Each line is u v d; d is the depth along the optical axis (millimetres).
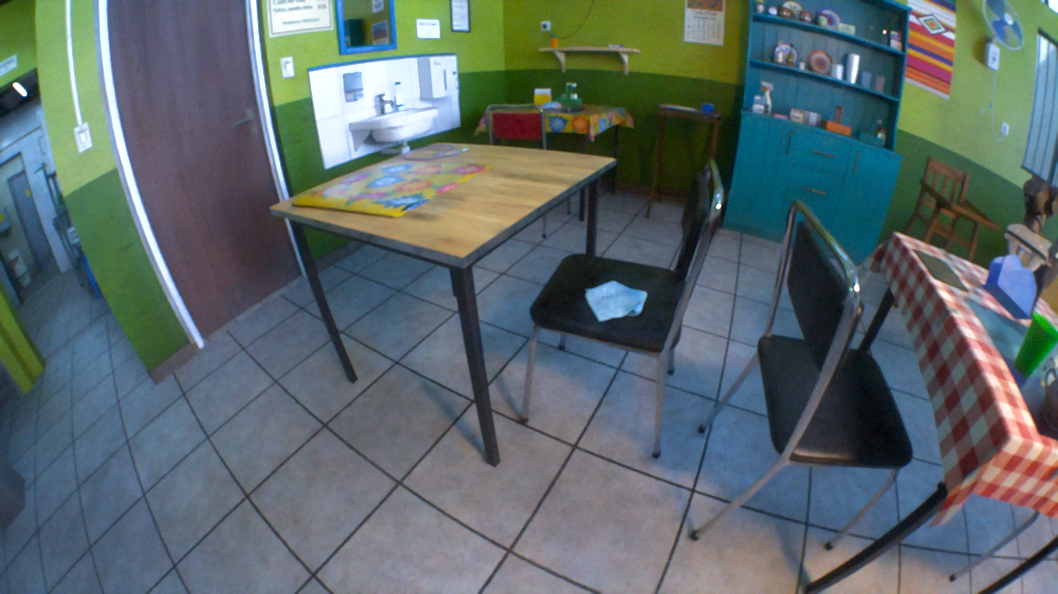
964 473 284
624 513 950
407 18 2046
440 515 955
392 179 1055
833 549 727
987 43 856
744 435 1132
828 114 2003
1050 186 257
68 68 499
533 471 1083
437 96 2405
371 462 1093
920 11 1147
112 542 589
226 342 1576
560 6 2580
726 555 800
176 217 1304
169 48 949
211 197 1455
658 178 3014
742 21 1997
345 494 986
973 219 1067
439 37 2350
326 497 968
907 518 416
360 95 1903
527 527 929
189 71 1099
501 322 1703
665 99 2631
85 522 586
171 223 1287
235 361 1462
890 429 575
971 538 525
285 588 700
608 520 936
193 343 1555
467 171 1073
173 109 1107
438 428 1220
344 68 1816
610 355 1506
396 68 2144
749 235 2477
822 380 491
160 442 1015
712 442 1126
